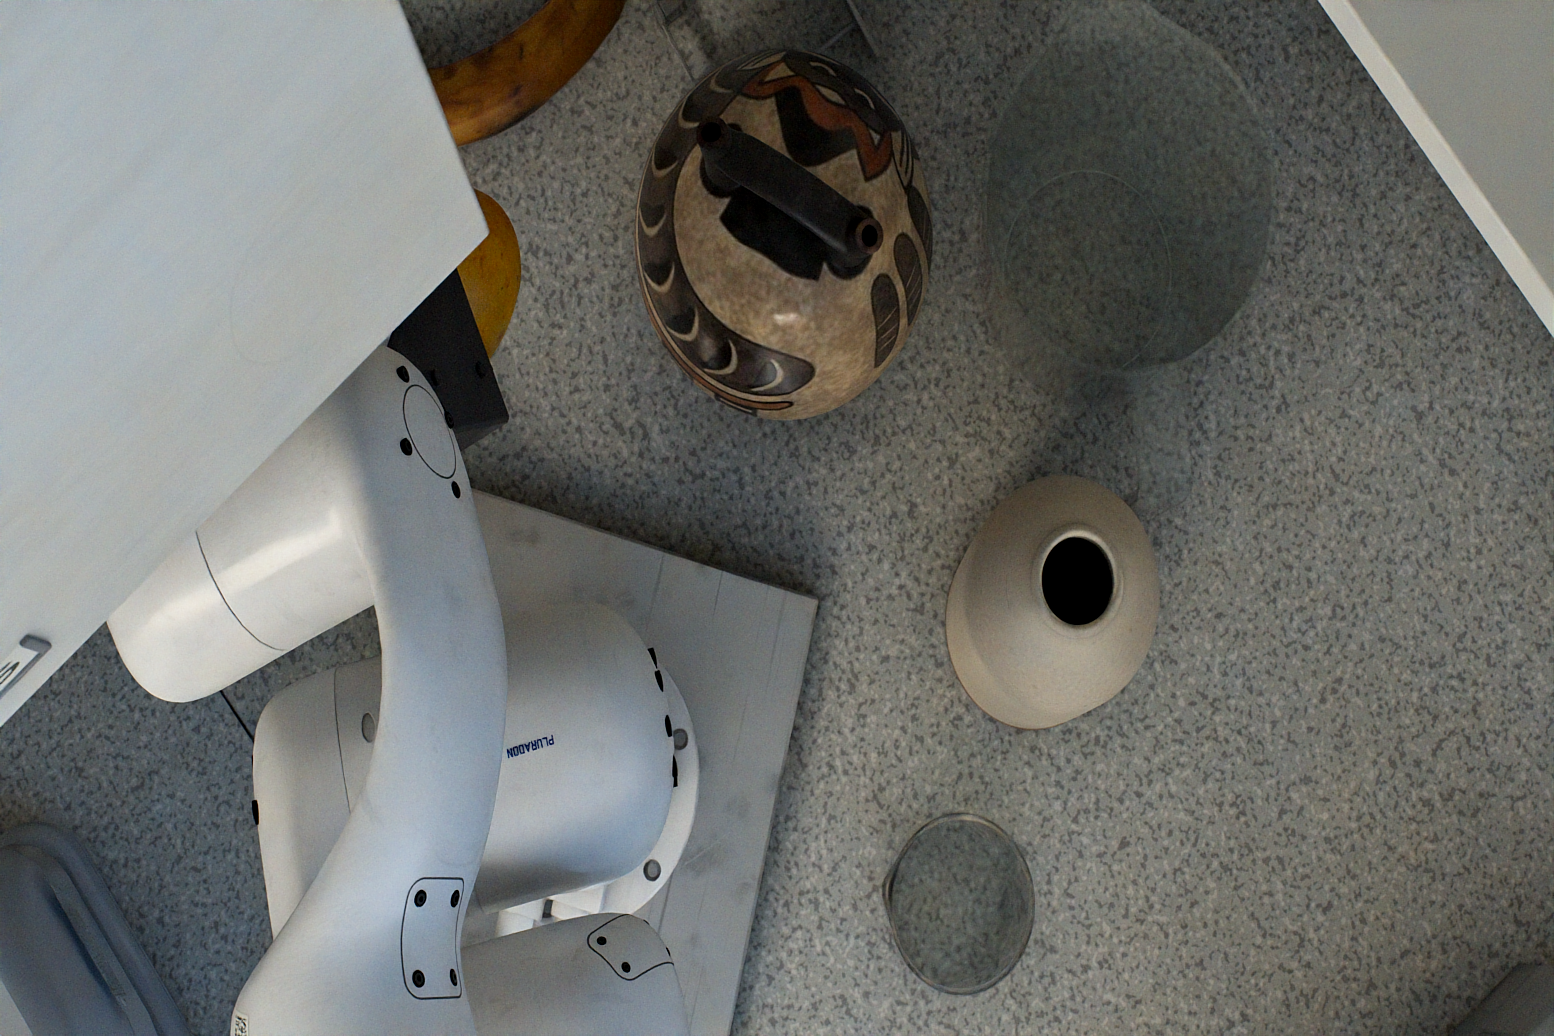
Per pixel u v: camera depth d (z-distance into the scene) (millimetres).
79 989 1388
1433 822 1545
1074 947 1539
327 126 690
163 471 809
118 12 540
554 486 1556
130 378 719
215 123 628
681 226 1440
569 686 1219
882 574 1553
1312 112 1574
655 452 1558
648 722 1227
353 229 774
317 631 1105
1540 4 967
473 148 1570
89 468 750
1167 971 1538
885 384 1561
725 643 1532
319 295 797
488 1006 1181
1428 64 965
